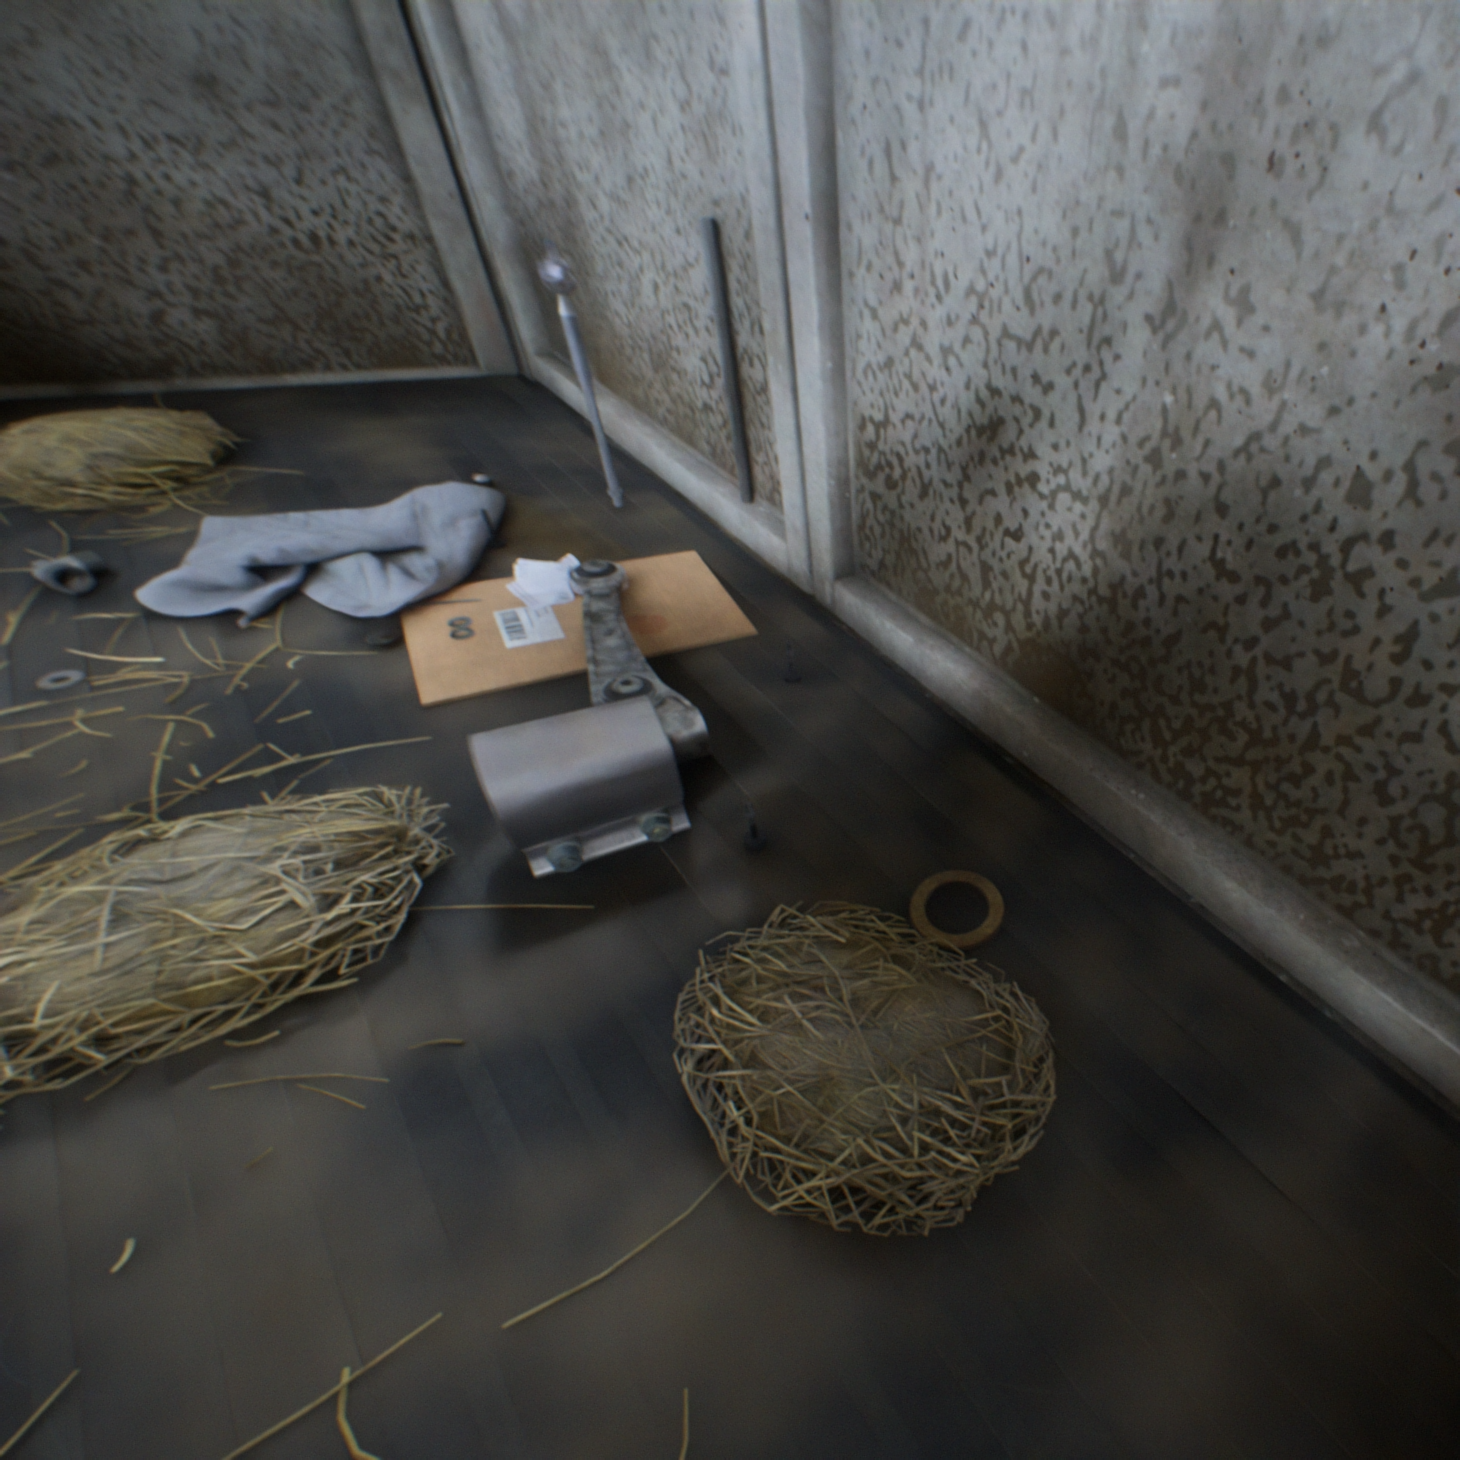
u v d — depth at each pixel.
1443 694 0.425
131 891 0.406
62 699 0.569
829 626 0.825
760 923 0.519
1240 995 0.538
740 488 0.925
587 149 0.874
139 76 0.901
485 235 1.158
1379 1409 0.365
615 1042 0.440
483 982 0.455
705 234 0.744
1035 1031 0.445
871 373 0.672
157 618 0.656
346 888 0.439
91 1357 0.307
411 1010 0.435
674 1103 0.418
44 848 0.474
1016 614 0.667
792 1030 0.407
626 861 0.540
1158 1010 0.518
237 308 1.056
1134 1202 0.418
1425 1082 0.526
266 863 0.435
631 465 1.064
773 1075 0.385
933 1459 0.325
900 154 0.542
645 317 0.949
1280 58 0.353
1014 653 0.693
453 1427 0.309
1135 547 0.539
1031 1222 0.403
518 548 0.840
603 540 0.886
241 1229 0.345
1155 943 0.560
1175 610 0.536
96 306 0.968
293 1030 0.416
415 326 1.201
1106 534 0.554
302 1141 0.376
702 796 0.599
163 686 0.595
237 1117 0.379
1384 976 0.522
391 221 1.119
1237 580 0.489
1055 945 0.545
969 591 0.703
